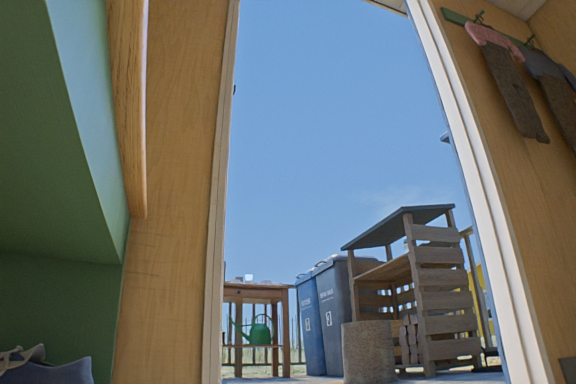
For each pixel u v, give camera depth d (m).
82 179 0.348
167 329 0.669
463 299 2.179
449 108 1.442
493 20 1.875
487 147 1.253
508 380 0.998
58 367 0.447
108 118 0.385
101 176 0.390
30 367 0.436
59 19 0.192
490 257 1.146
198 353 0.667
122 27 0.311
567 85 1.670
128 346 0.630
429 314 2.237
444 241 2.344
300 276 3.770
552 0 1.904
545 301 1.027
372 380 1.840
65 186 0.361
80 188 0.366
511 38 1.806
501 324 1.053
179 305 0.698
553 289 1.063
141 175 0.565
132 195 0.629
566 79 1.705
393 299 2.974
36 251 0.583
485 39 1.532
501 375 1.551
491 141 1.301
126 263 0.700
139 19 0.305
